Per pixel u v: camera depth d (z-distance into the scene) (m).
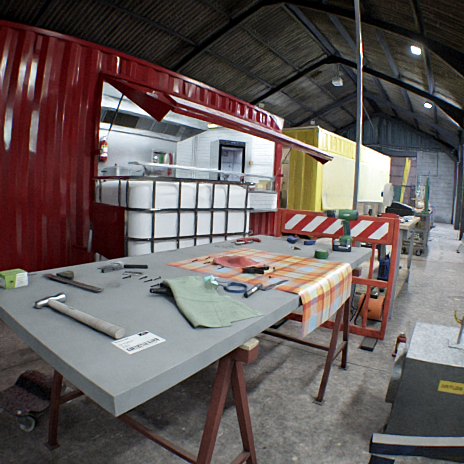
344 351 2.028
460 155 12.795
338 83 12.164
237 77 11.611
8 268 2.796
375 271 4.083
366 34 8.016
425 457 1.151
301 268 1.506
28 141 2.861
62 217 3.240
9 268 2.801
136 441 1.325
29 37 2.598
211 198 2.762
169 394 1.739
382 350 2.333
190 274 1.317
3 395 1.283
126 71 3.686
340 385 1.878
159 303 0.966
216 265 1.466
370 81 13.161
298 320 2.818
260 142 7.291
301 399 1.741
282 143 4.490
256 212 6.468
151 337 0.736
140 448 1.281
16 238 2.838
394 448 1.007
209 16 8.088
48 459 1.077
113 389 0.518
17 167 2.778
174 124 7.240
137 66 3.796
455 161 16.501
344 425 1.491
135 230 2.379
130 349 0.669
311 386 1.876
